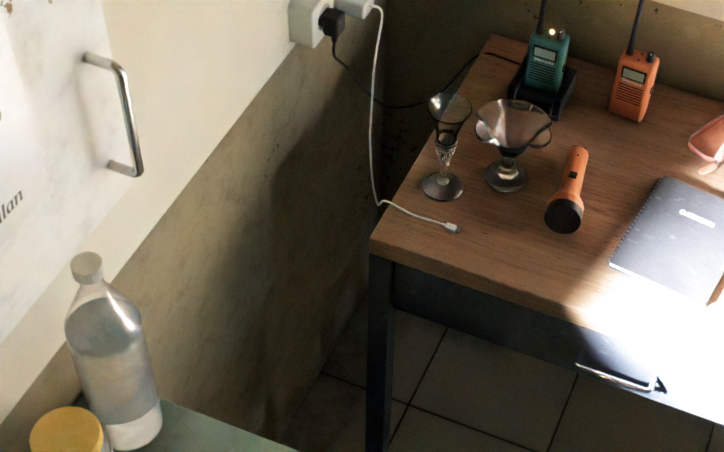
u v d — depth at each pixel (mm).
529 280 1637
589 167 1793
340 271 2312
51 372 1325
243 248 1769
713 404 1658
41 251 948
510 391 2417
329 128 1967
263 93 1647
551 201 1675
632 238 1687
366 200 2324
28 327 1245
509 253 1667
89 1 896
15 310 939
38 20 841
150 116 1351
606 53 1939
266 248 1865
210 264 1666
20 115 857
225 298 1765
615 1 1859
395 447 2311
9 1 802
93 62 911
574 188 1704
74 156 948
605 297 1627
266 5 1559
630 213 1736
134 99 1302
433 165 1771
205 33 1415
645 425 2388
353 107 2053
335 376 2410
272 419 2201
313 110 1864
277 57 1653
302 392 2336
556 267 1656
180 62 1378
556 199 1670
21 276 931
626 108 1855
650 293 1637
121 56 1245
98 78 944
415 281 1710
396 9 2038
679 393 1669
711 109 1902
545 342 1700
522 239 1686
